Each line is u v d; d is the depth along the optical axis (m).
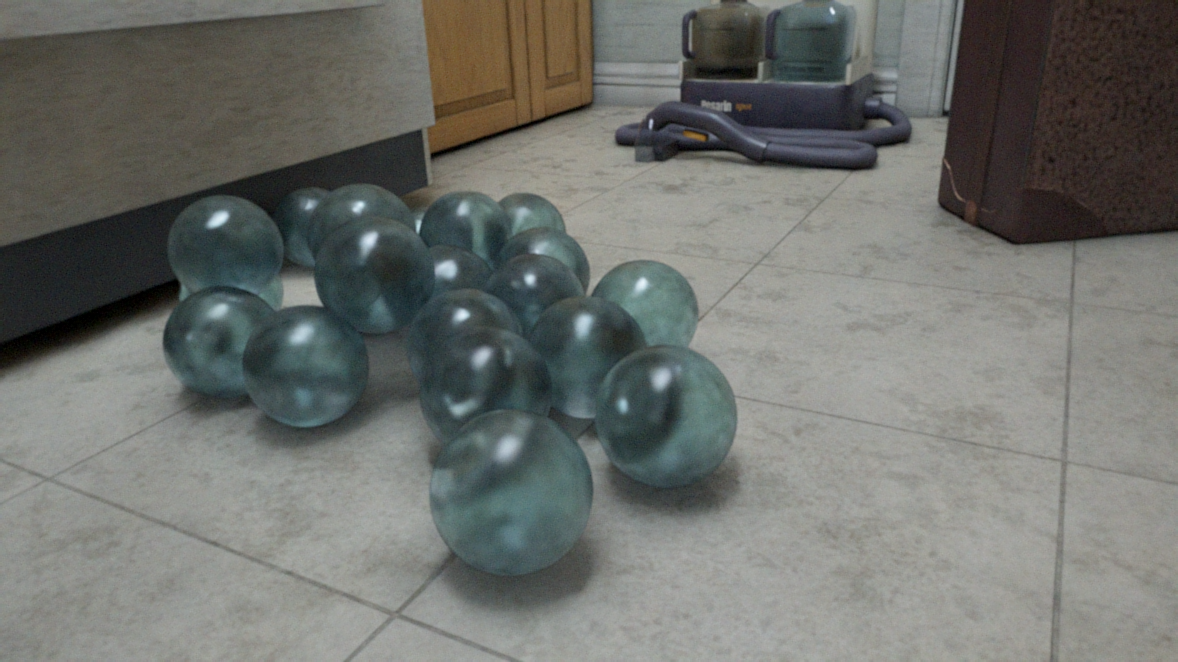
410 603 0.456
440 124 1.514
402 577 0.475
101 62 0.766
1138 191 0.958
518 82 1.710
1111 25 0.878
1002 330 0.751
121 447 0.620
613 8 1.947
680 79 1.613
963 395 0.644
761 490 0.540
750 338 0.755
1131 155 0.939
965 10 1.013
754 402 0.647
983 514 0.508
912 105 1.712
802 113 1.524
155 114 0.820
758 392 0.661
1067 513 0.506
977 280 0.866
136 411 0.671
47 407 0.684
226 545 0.508
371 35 1.056
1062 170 0.935
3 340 0.745
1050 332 0.743
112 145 0.787
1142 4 0.874
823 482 0.545
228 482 0.572
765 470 0.561
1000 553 0.475
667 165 1.404
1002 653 0.408
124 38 0.782
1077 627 0.421
